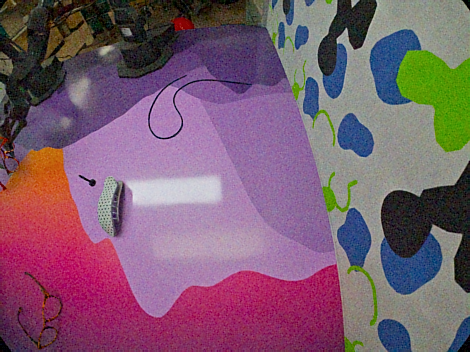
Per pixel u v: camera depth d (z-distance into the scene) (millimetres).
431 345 80
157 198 339
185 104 437
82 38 2591
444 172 104
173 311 257
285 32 434
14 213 315
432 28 84
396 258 155
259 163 368
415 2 88
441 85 94
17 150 400
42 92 485
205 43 562
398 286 145
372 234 200
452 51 74
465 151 83
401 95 141
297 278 279
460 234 85
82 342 216
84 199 336
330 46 250
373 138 194
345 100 241
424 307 105
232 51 536
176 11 2705
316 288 270
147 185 350
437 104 103
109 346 220
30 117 459
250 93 450
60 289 255
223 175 358
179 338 238
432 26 83
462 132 83
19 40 1538
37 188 346
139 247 300
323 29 256
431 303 99
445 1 60
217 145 386
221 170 362
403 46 122
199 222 321
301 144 386
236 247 303
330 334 234
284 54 473
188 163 369
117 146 390
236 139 392
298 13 332
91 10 2013
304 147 383
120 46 446
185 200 337
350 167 248
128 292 266
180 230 315
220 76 480
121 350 220
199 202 336
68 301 247
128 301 260
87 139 402
